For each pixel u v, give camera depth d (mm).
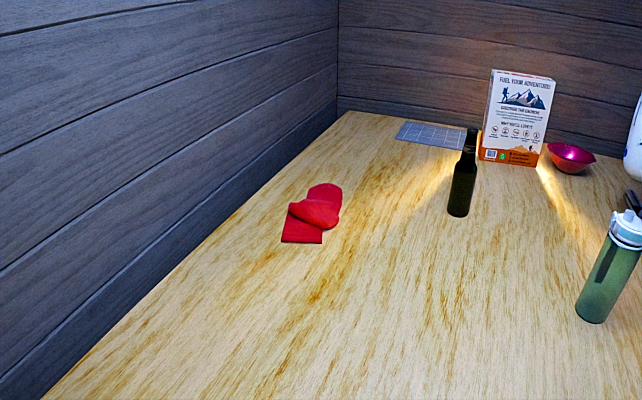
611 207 1043
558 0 1353
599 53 1384
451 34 1592
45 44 527
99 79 650
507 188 1134
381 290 770
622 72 1379
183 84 878
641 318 665
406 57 1714
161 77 804
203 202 1057
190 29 852
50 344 633
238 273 809
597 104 1484
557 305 715
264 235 926
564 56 1451
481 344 645
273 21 1200
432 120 1813
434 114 1796
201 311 713
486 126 1238
